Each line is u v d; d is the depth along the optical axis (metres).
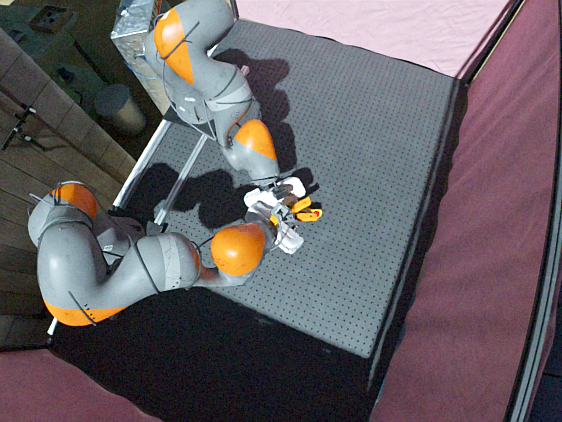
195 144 1.433
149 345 1.188
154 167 1.414
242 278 0.831
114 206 1.332
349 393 1.092
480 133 1.084
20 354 1.047
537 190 0.595
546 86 0.678
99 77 2.329
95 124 1.766
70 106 1.550
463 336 0.704
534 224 0.577
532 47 0.813
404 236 1.244
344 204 1.300
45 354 1.163
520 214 0.641
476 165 1.008
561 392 0.420
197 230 1.311
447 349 0.747
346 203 1.301
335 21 1.459
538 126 0.667
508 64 0.969
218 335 1.183
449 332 0.785
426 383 0.765
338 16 1.421
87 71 2.364
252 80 1.519
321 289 1.208
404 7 1.229
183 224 1.323
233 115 0.881
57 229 0.577
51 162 1.546
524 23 0.927
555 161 0.514
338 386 1.102
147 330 1.205
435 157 1.334
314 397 1.097
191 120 1.404
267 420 1.084
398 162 1.338
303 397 1.100
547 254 0.459
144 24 1.650
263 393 1.113
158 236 0.704
